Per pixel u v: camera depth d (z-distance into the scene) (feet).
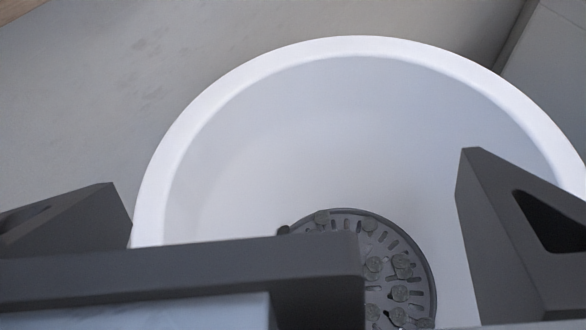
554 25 1.946
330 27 1.593
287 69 1.203
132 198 1.507
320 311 0.204
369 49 1.199
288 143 1.446
